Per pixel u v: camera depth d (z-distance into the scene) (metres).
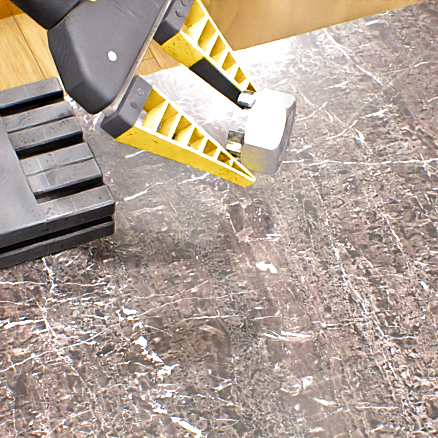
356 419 0.839
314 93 1.000
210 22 0.844
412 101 1.003
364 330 0.879
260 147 0.805
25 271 0.886
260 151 0.808
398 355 0.869
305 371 0.857
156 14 0.810
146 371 0.848
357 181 0.953
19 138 0.901
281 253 0.911
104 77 0.766
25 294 0.875
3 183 0.870
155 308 0.877
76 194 0.877
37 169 0.887
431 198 0.949
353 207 0.939
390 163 0.965
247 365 0.856
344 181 0.952
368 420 0.839
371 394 0.851
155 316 0.873
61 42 0.769
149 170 0.945
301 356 0.863
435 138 0.983
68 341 0.857
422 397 0.852
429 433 0.837
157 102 0.799
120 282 0.887
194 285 0.890
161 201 0.929
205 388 0.844
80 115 0.970
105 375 0.844
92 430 0.821
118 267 0.894
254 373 0.853
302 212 0.933
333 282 0.900
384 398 0.850
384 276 0.906
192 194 0.935
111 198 0.877
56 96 0.931
